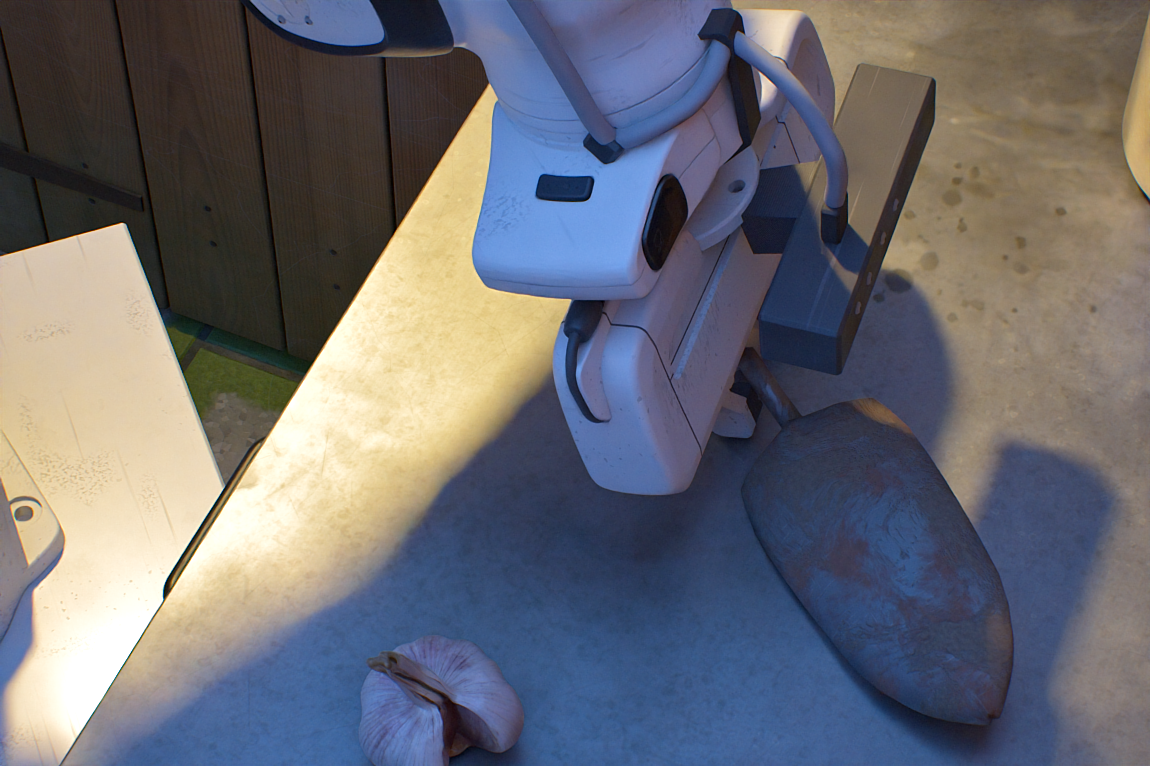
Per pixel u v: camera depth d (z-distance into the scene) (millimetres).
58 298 1317
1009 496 1066
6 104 2002
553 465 1072
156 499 1248
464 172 1163
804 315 951
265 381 2117
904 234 1146
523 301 1121
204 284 2078
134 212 2042
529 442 1078
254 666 1014
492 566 1043
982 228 1149
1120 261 1139
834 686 1013
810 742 999
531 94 928
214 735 997
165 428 1272
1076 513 1062
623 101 921
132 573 1223
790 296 956
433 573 1040
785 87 923
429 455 1073
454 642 982
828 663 1019
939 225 1149
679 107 920
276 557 1044
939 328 1116
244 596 1033
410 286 1125
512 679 1013
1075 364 1106
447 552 1046
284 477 1066
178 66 1882
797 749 997
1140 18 1224
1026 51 1211
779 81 923
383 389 1093
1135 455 1079
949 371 1103
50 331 1305
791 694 1011
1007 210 1155
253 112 1888
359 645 1021
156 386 1286
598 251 921
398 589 1036
